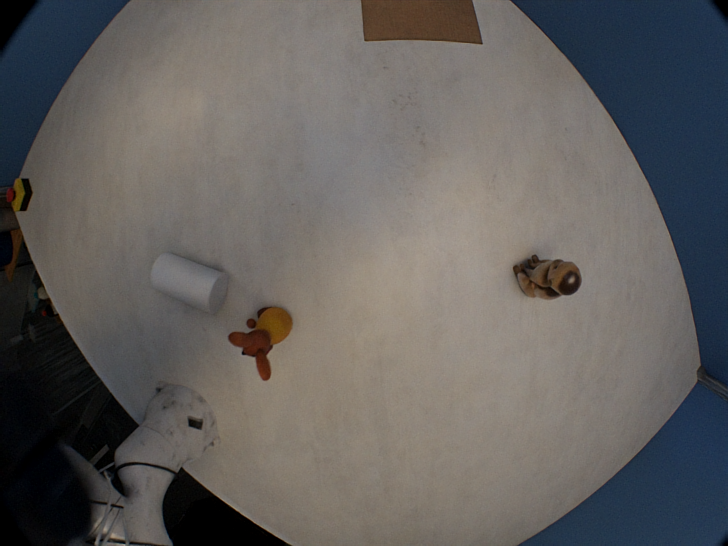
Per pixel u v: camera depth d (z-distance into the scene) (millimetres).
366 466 580
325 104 455
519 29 420
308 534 633
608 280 510
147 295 512
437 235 495
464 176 478
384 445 569
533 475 598
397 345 529
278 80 445
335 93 452
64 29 264
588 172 472
